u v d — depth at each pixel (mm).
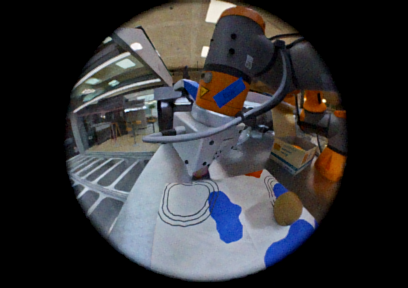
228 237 65
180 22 767
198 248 52
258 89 4539
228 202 119
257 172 185
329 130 97
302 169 156
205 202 121
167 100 317
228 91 74
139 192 121
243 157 258
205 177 180
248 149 311
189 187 151
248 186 148
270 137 450
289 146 171
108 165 426
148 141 63
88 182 171
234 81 69
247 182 159
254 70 68
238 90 75
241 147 329
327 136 110
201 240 62
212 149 102
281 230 52
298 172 151
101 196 154
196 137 64
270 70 68
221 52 56
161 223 78
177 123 104
